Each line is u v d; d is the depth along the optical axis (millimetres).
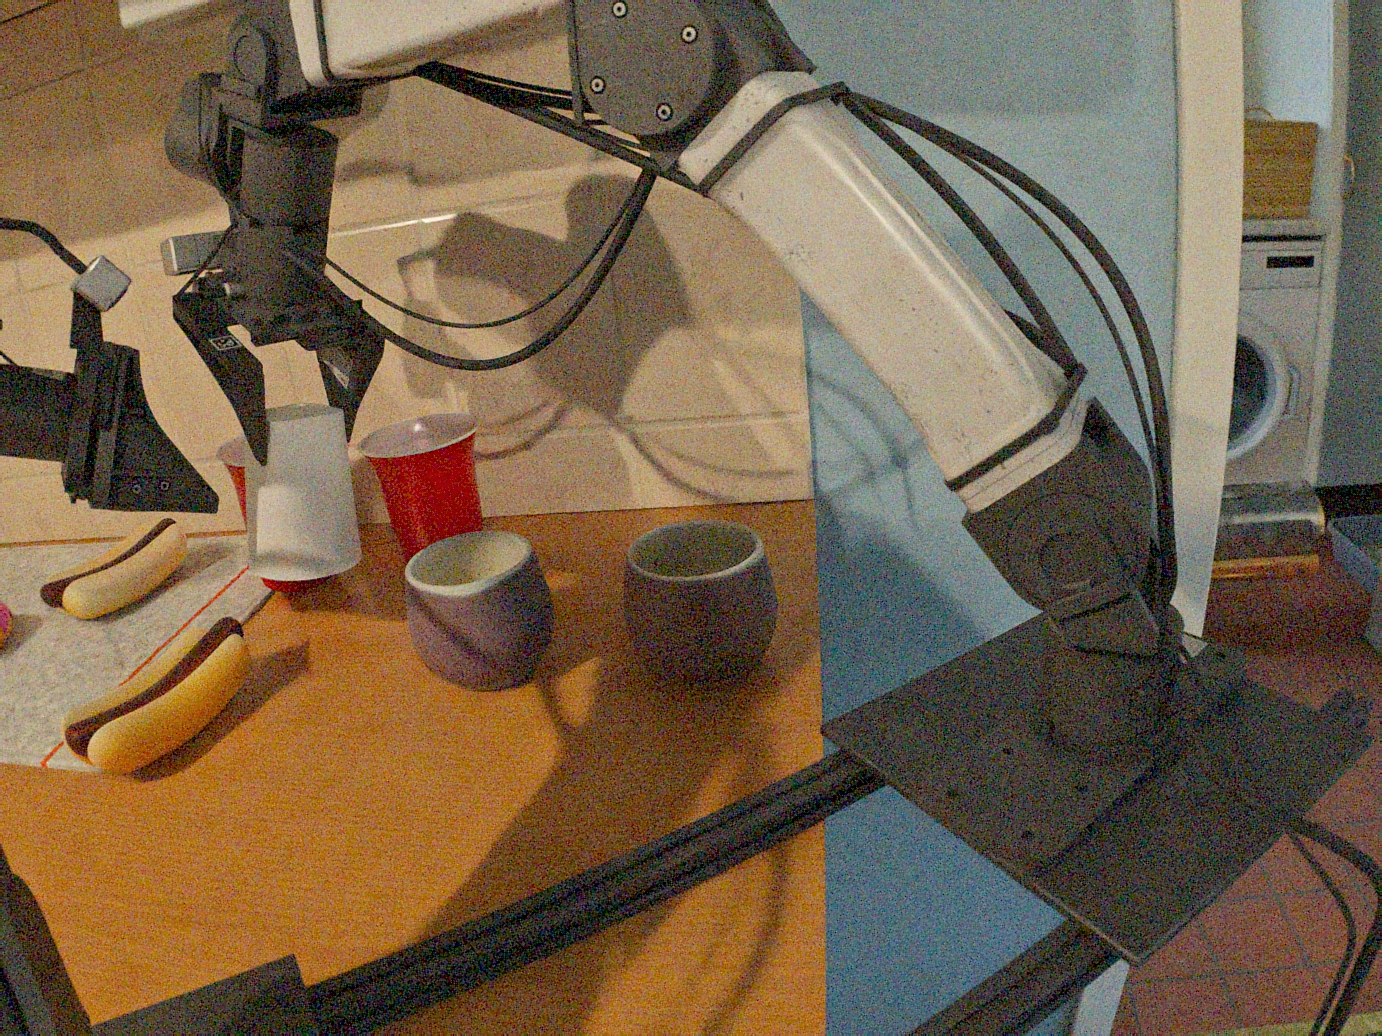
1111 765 384
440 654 549
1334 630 1923
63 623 731
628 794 470
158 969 379
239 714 580
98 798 505
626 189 705
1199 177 624
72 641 697
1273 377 2179
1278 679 1805
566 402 784
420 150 715
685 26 338
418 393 802
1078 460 343
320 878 432
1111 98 626
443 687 587
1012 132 650
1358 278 2054
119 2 503
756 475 785
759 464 781
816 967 353
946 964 1001
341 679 609
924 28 630
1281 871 1339
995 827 363
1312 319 2131
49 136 751
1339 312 2098
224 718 577
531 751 514
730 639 518
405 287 764
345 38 439
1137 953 301
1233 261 644
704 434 777
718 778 473
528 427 799
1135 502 349
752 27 371
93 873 443
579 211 718
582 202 715
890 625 832
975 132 655
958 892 952
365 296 772
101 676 638
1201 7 575
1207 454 708
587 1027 339
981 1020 295
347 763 521
